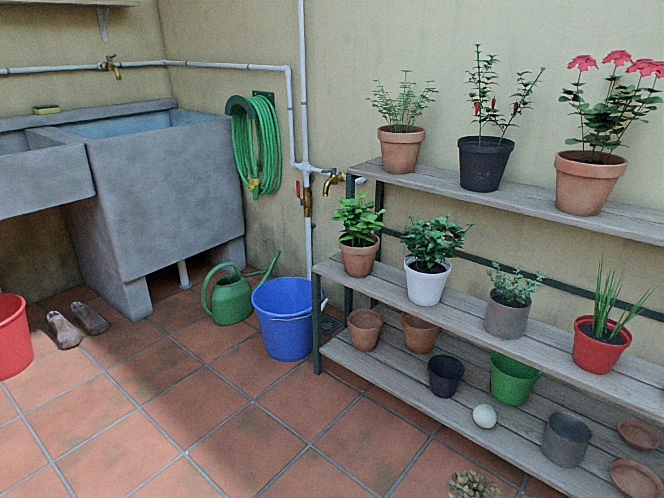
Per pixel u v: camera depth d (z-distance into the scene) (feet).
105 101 7.278
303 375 5.694
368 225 4.311
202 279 7.973
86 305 6.741
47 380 5.662
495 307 3.724
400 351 5.418
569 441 3.803
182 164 6.474
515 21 3.952
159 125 7.945
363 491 4.242
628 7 3.401
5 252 6.797
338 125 5.741
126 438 4.830
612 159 3.604
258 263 8.183
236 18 6.302
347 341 5.606
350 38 5.158
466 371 5.085
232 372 5.760
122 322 6.797
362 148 5.611
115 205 5.878
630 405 3.132
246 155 6.929
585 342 3.307
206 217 7.104
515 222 4.609
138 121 7.630
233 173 7.260
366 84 5.234
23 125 6.261
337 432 4.873
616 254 4.072
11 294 5.934
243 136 6.789
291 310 6.451
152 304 7.259
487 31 4.137
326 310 7.036
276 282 6.250
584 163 3.354
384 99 4.713
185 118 7.688
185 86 7.744
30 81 6.405
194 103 7.743
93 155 5.484
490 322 3.821
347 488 4.272
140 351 6.176
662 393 3.199
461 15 4.242
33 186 5.066
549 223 4.379
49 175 5.159
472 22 4.197
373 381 4.989
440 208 5.155
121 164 5.775
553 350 3.644
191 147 6.505
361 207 4.566
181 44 7.391
